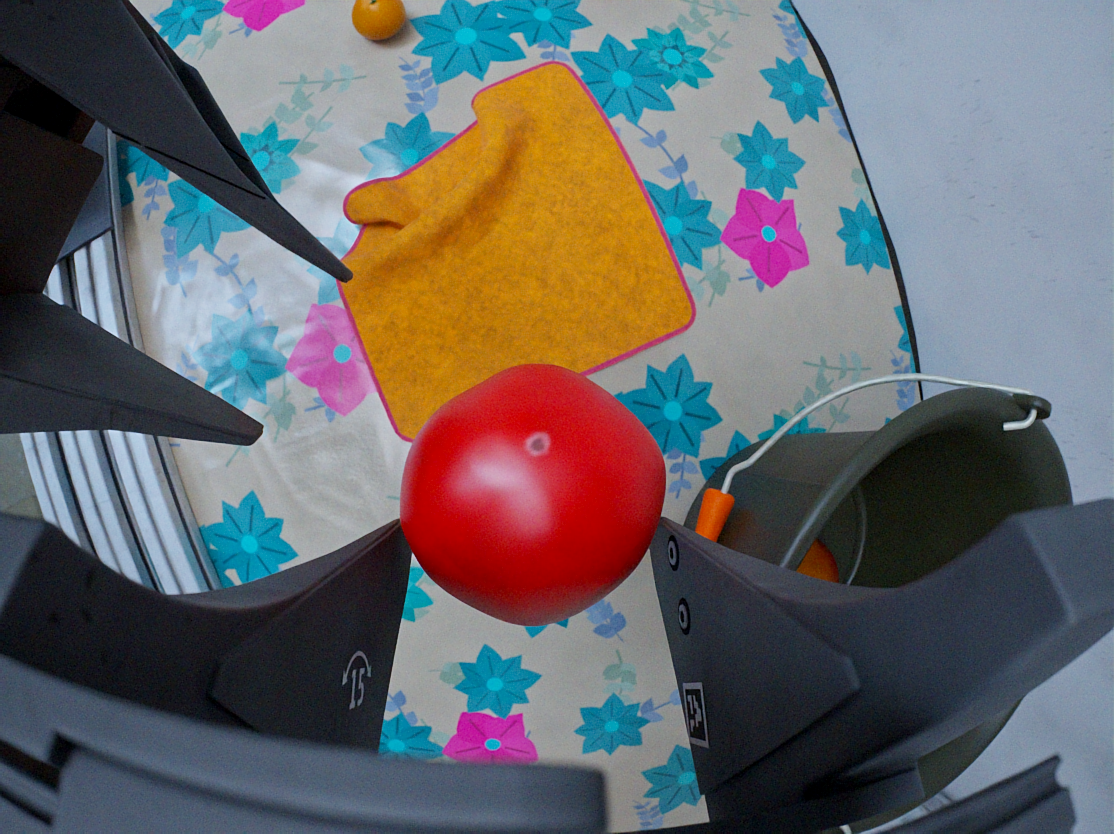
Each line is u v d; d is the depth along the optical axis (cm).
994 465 31.7
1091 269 26.4
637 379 46.9
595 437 11.0
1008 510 32.8
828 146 47.5
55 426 7.5
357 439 44.2
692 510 47.0
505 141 40.5
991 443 29.5
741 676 8.2
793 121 46.8
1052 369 33.2
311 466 43.8
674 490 48.2
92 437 37.1
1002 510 33.4
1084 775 29.0
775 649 7.1
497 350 44.9
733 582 8.7
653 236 45.7
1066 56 20.4
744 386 48.2
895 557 46.7
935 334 47.5
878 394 50.4
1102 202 23.2
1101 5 15.0
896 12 34.4
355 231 42.6
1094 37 17.2
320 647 7.9
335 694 8.3
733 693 8.5
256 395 42.7
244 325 42.0
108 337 10.7
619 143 44.6
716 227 46.7
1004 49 25.6
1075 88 21.1
